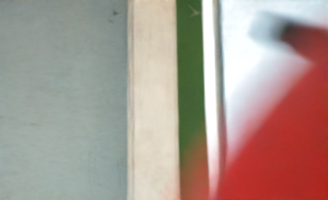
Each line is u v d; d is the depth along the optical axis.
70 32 2.285
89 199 2.157
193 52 2.366
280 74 0.054
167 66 2.192
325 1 0.720
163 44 2.209
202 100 2.328
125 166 2.210
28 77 2.213
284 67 0.055
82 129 2.209
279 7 0.859
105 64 2.283
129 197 2.077
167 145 2.125
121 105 2.259
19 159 2.140
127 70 2.230
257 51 0.940
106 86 2.264
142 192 2.069
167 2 2.250
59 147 2.178
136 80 2.157
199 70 2.354
